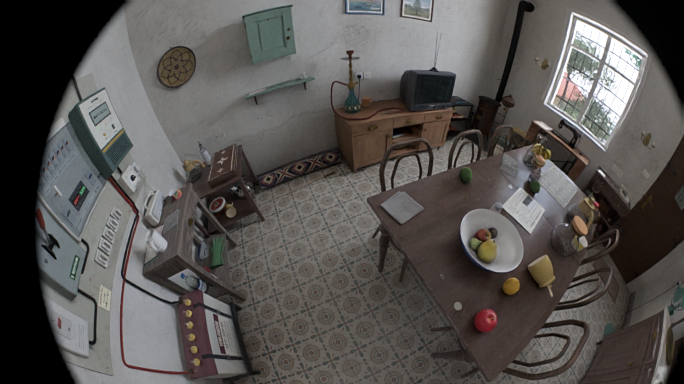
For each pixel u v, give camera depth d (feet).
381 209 2.825
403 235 2.576
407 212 2.768
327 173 7.053
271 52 3.354
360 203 6.204
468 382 3.241
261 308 4.237
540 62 4.662
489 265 2.204
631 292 3.453
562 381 2.654
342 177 6.916
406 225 2.669
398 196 2.943
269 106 4.952
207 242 4.453
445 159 7.717
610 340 2.324
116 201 1.538
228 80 3.628
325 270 4.909
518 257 2.083
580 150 5.124
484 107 7.396
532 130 6.118
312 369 3.498
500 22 4.624
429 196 2.990
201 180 4.354
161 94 2.565
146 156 2.579
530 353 3.402
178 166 4.192
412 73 4.811
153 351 1.471
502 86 6.708
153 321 1.814
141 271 1.965
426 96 5.519
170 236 2.410
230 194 5.798
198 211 5.072
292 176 6.652
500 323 1.861
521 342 1.687
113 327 0.880
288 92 4.910
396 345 3.869
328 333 4.006
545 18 2.827
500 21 4.573
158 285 2.334
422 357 3.687
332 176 6.951
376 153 6.638
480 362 1.625
